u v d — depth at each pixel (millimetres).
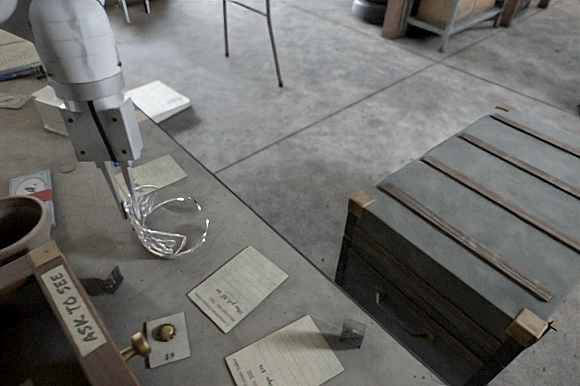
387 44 3069
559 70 2772
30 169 740
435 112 2318
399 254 966
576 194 1037
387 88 2530
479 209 999
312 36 3166
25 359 459
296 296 545
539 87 2575
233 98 2401
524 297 808
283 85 2537
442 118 2269
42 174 712
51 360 458
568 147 1196
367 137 2113
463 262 873
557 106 2394
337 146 2047
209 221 648
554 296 811
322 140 2085
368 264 1088
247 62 2784
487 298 805
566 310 1352
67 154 776
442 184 1069
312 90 2493
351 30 3279
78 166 749
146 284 556
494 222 966
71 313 411
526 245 913
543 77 2685
